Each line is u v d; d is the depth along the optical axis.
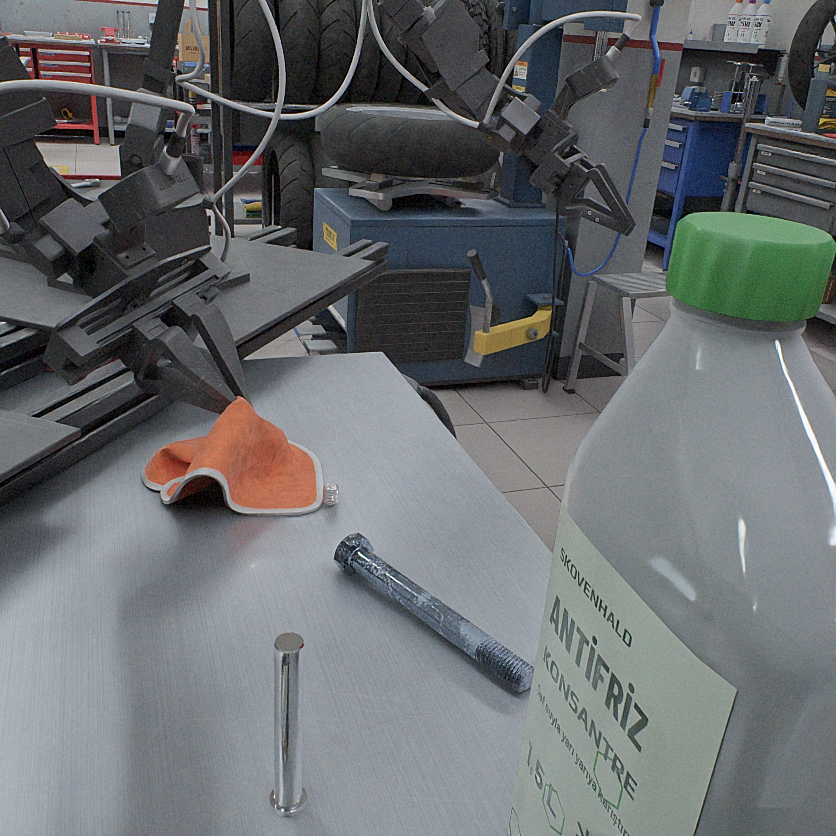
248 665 0.444
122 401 0.662
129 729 0.399
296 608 0.490
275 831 0.355
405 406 0.761
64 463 0.612
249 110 0.852
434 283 2.856
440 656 0.462
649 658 0.228
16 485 0.570
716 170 4.836
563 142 0.844
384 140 2.628
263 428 0.593
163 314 0.586
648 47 2.825
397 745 0.402
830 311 3.833
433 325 2.922
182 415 0.711
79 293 0.838
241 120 4.469
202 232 0.890
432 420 0.738
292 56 3.784
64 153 7.239
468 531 0.579
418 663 0.455
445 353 2.986
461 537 0.571
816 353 3.808
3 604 0.475
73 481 0.601
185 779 0.376
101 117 8.184
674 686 0.219
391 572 0.498
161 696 0.420
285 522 0.572
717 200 5.384
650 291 2.838
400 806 0.371
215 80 4.162
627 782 0.244
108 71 7.545
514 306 3.036
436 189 2.838
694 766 0.216
